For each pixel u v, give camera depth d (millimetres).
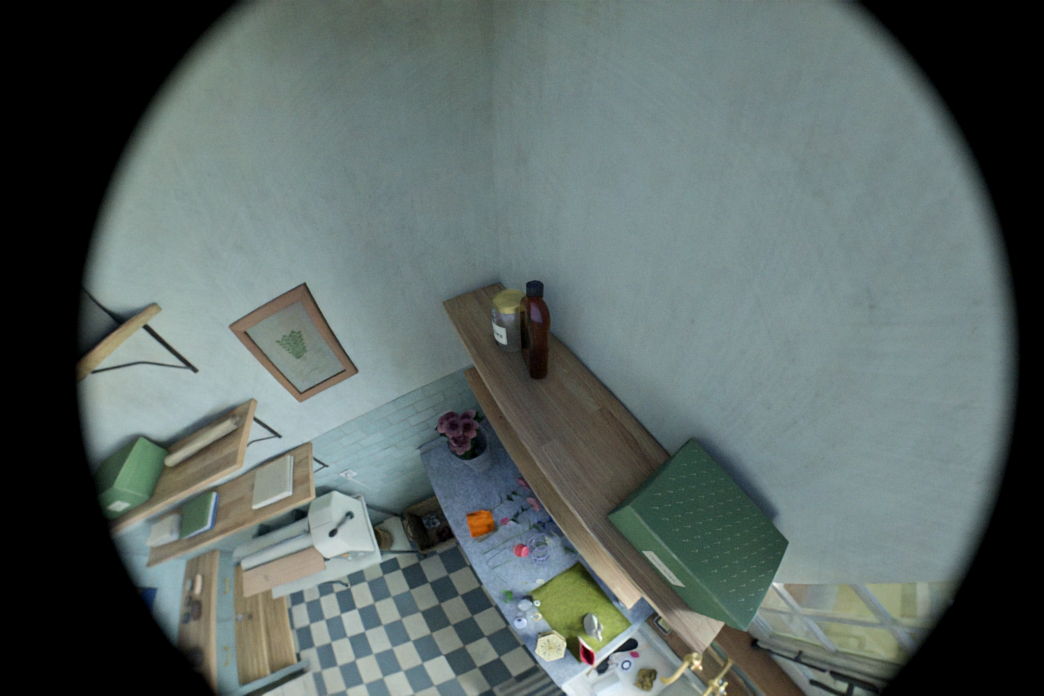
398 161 388
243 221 214
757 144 115
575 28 150
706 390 304
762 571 155
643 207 273
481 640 926
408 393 901
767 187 131
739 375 247
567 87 235
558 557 867
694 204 211
